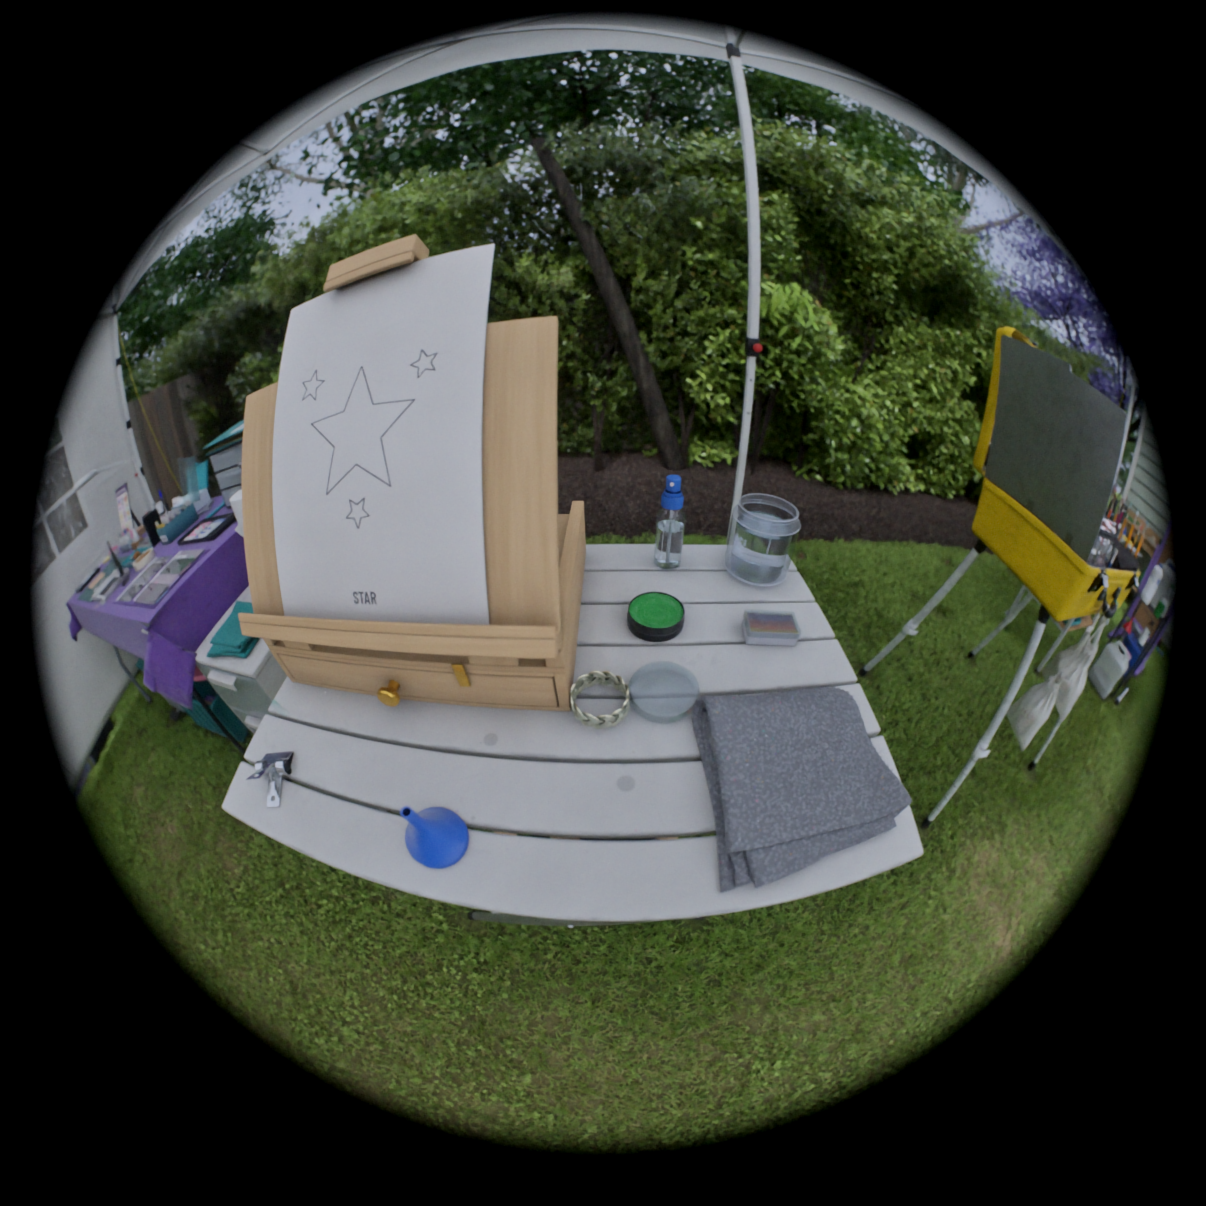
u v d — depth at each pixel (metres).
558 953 0.585
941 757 0.875
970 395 2.189
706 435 3.005
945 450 2.332
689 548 0.526
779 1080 0.227
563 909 0.189
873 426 2.209
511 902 0.191
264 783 0.229
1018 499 0.499
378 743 0.285
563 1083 0.289
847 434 2.233
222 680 0.478
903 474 2.391
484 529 0.258
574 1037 0.401
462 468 0.246
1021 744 0.578
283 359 0.226
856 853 0.196
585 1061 0.344
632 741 0.297
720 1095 0.226
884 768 0.229
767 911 0.640
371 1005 0.374
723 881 0.196
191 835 0.561
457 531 0.255
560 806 0.252
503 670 0.291
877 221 1.344
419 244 0.202
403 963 0.510
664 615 0.397
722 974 0.523
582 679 0.331
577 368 2.682
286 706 0.303
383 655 0.294
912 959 0.388
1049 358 0.276
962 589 1.547
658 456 3.049
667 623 0.386
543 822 0.241
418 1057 0.285
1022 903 0.321
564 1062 0.340
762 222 1.497
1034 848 0.448
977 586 1.584
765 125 1.059
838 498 2.463
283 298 1.769
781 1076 0.237
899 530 2.104
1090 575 0.302
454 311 0.222
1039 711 0.553
